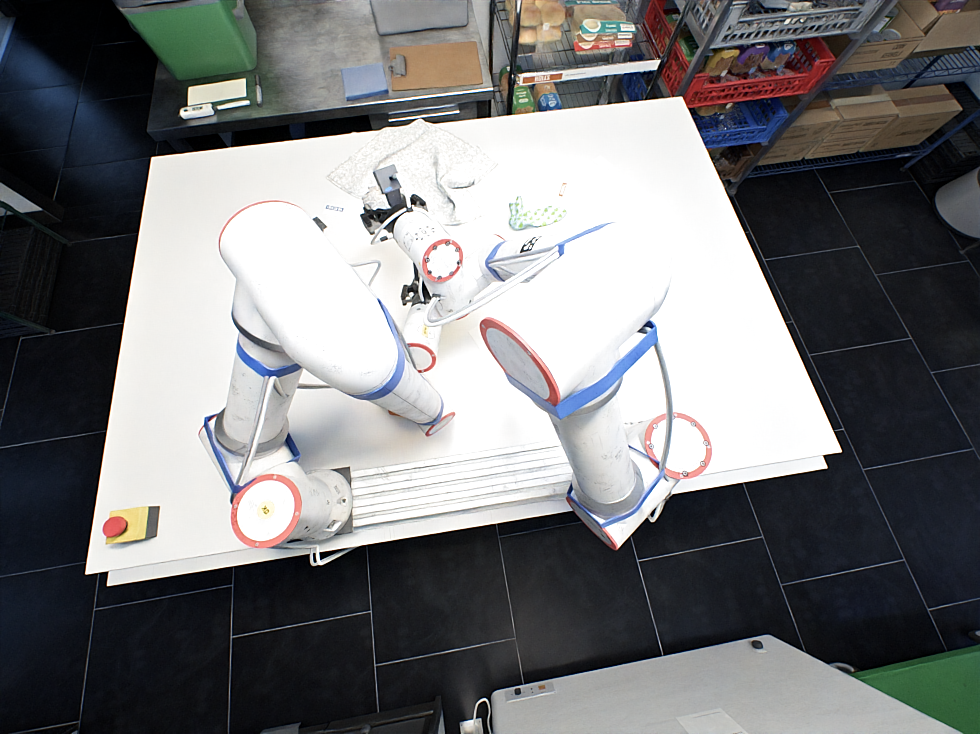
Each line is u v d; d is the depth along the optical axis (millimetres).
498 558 1630
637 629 1545
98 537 824
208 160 1164
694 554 1634
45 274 2013
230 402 554
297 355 380
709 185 1131
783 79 1477
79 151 2368
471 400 921
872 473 1740
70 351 1938
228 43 1217
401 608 1571
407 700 1471
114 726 1444
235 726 1445
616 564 1622
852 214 2206
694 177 1140
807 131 1930
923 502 1699
